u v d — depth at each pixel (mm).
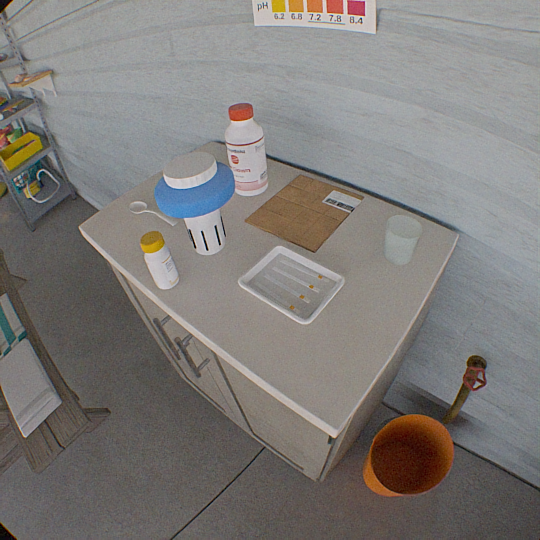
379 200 678
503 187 490
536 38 312
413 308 493
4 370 912
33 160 2029
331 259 575
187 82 830
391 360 491
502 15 311
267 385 435
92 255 2001
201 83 800
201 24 660
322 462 683
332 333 478
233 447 1183
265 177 704
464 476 977
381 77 521
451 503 915
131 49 875
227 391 806
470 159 493
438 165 560
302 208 669
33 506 957
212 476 1101
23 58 1645
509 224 507
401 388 1094
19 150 2145
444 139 505
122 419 1268
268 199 705
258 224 646
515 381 696
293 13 508
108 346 1530
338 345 464
